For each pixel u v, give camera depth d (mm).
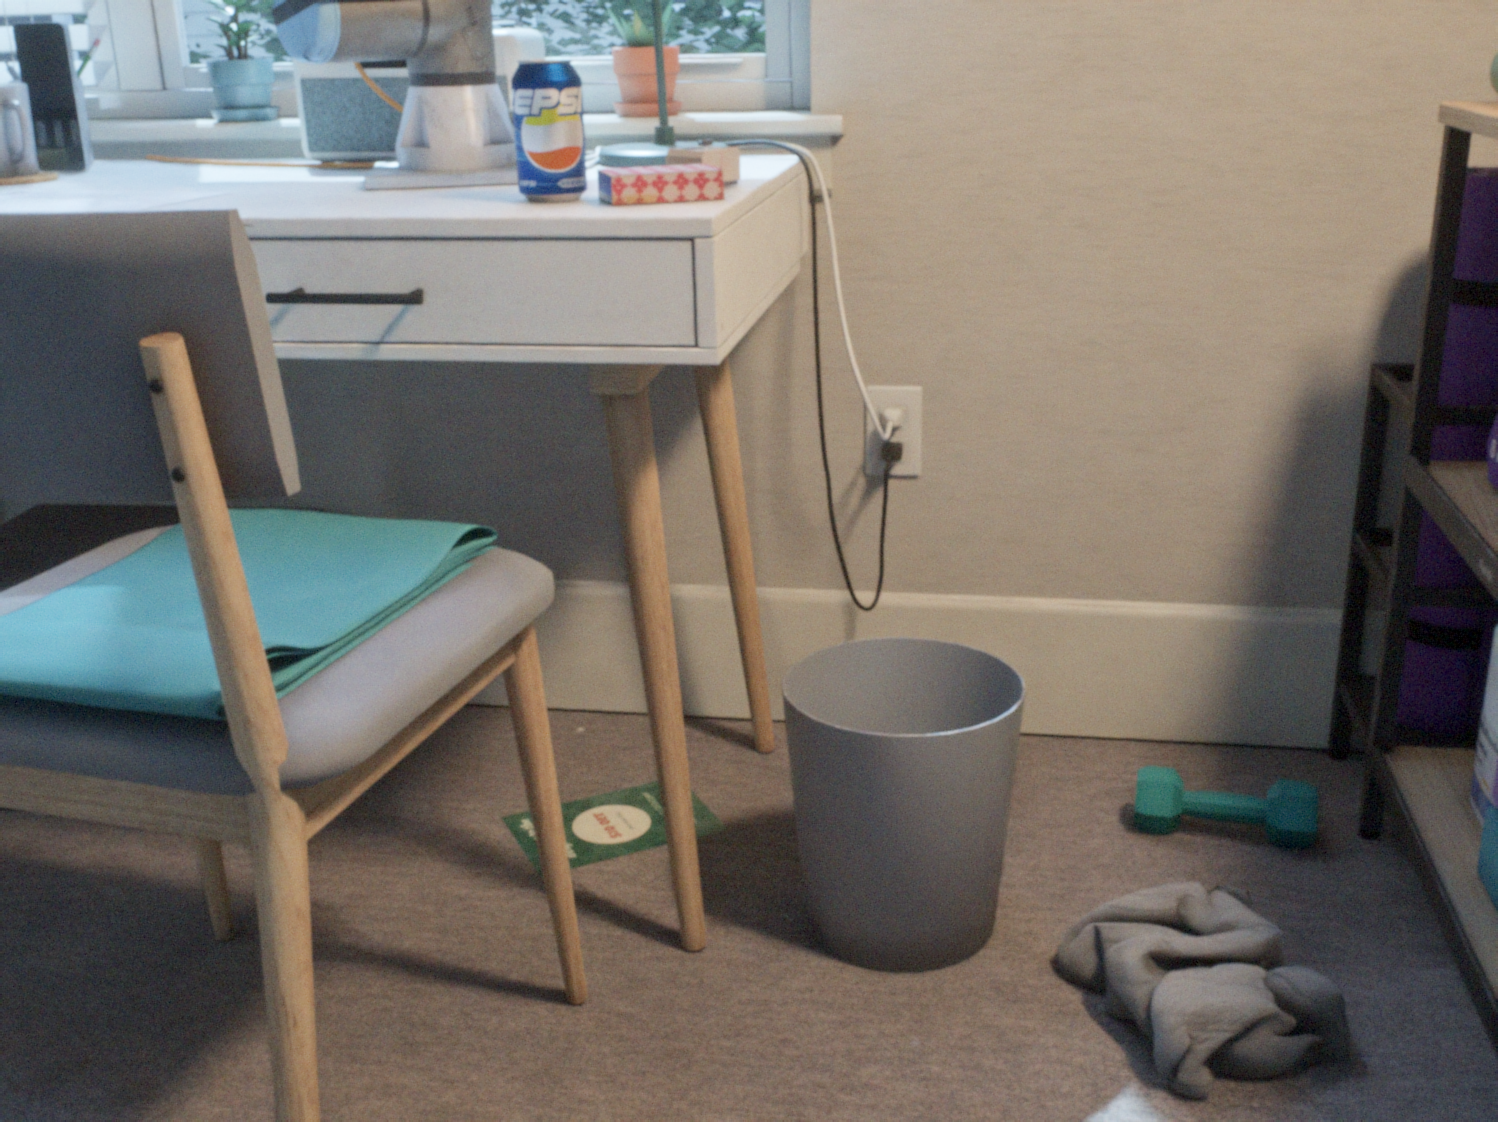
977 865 1515
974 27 1774
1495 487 1517
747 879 1714
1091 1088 1371
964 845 1493
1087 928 1510
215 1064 1431
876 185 1852
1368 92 1728
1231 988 1380
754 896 1680
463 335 1360
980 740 1451
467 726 2099
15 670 1063
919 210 1853
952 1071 1397
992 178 1827
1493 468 1525
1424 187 1751
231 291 895
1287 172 1770
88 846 1816
